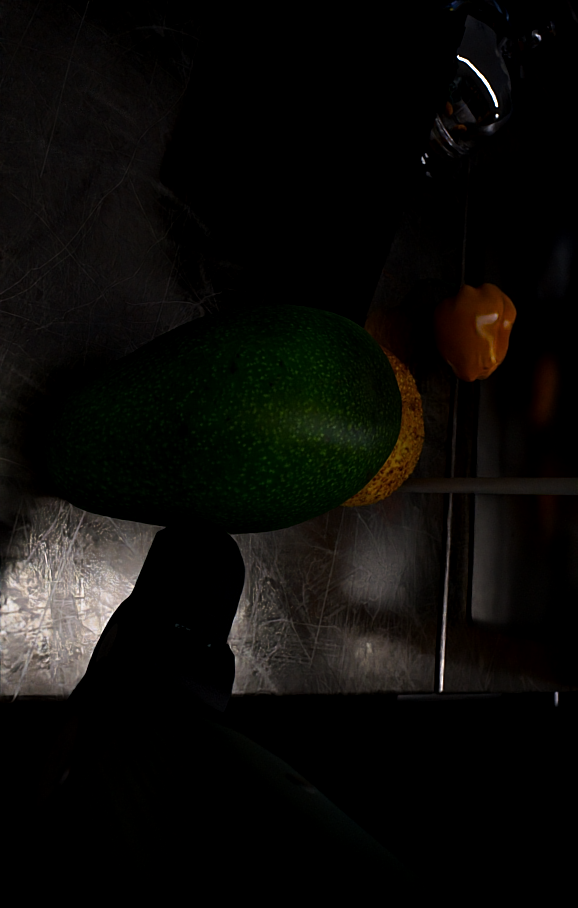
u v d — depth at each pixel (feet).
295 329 0.467
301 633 0.810
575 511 1.027
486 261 1.248
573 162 1.157
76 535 0.594
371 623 0.920
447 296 1.155
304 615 0.816
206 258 0.736
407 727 6.595
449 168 1.065
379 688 0.923
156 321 0.678
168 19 0.718
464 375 1.029
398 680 0.959
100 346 0.626
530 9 1.340
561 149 1.180
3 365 0.555
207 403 0.451
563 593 1.015
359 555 0.910
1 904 0.191
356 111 0.713
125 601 0.427
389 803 0.217
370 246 0.684
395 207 0.690
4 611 0.541
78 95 0.627
